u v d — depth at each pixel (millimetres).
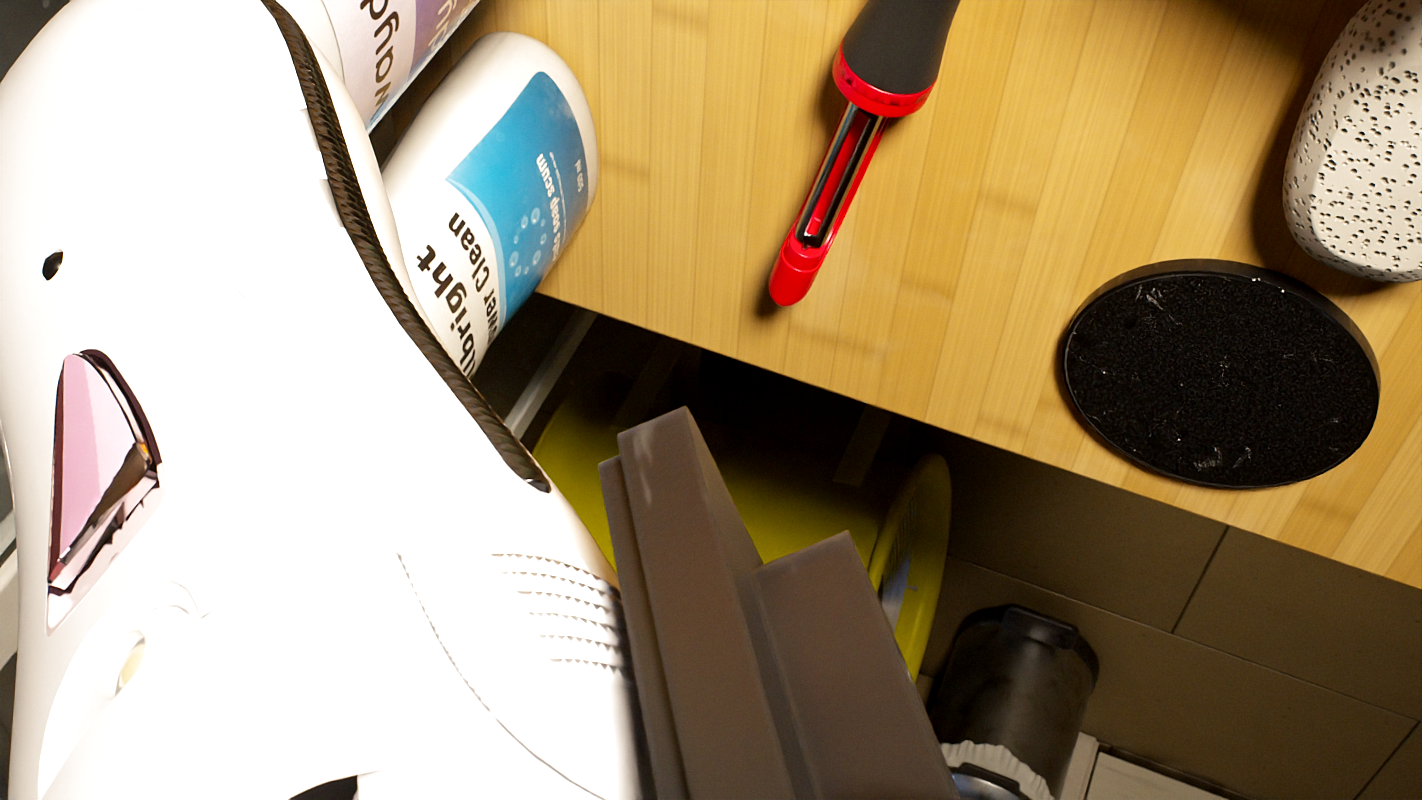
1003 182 498
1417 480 522
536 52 523
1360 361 486
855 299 563
